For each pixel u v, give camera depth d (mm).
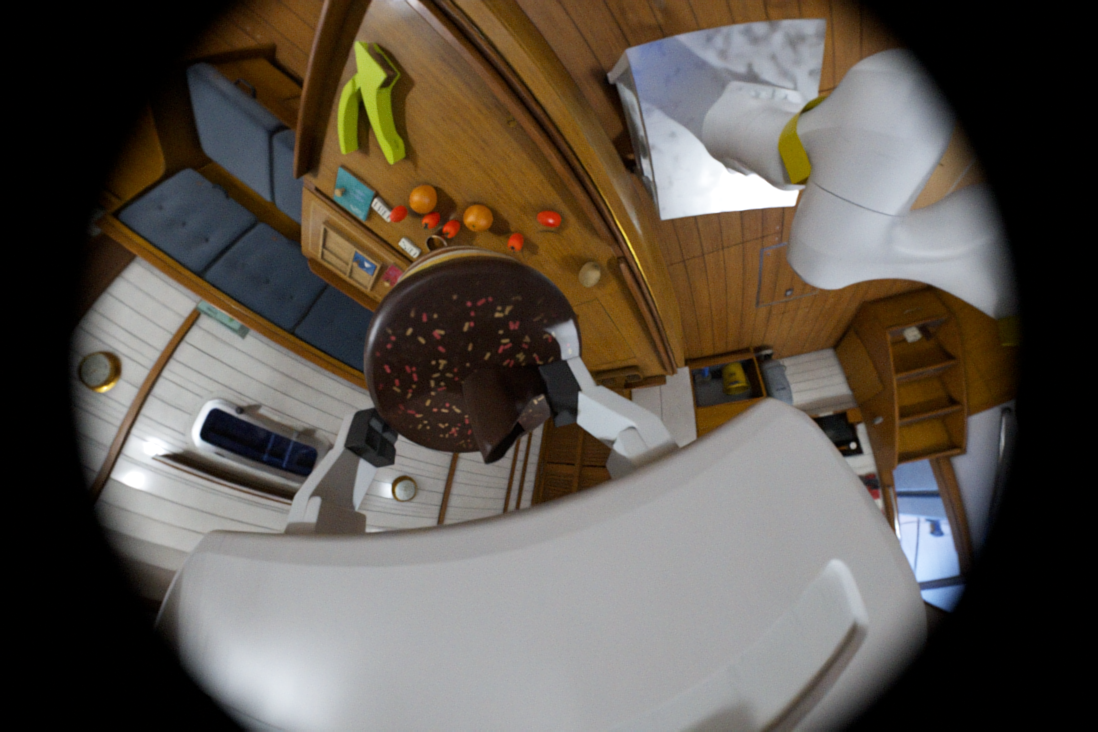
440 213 356
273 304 557
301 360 805
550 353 84
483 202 335
